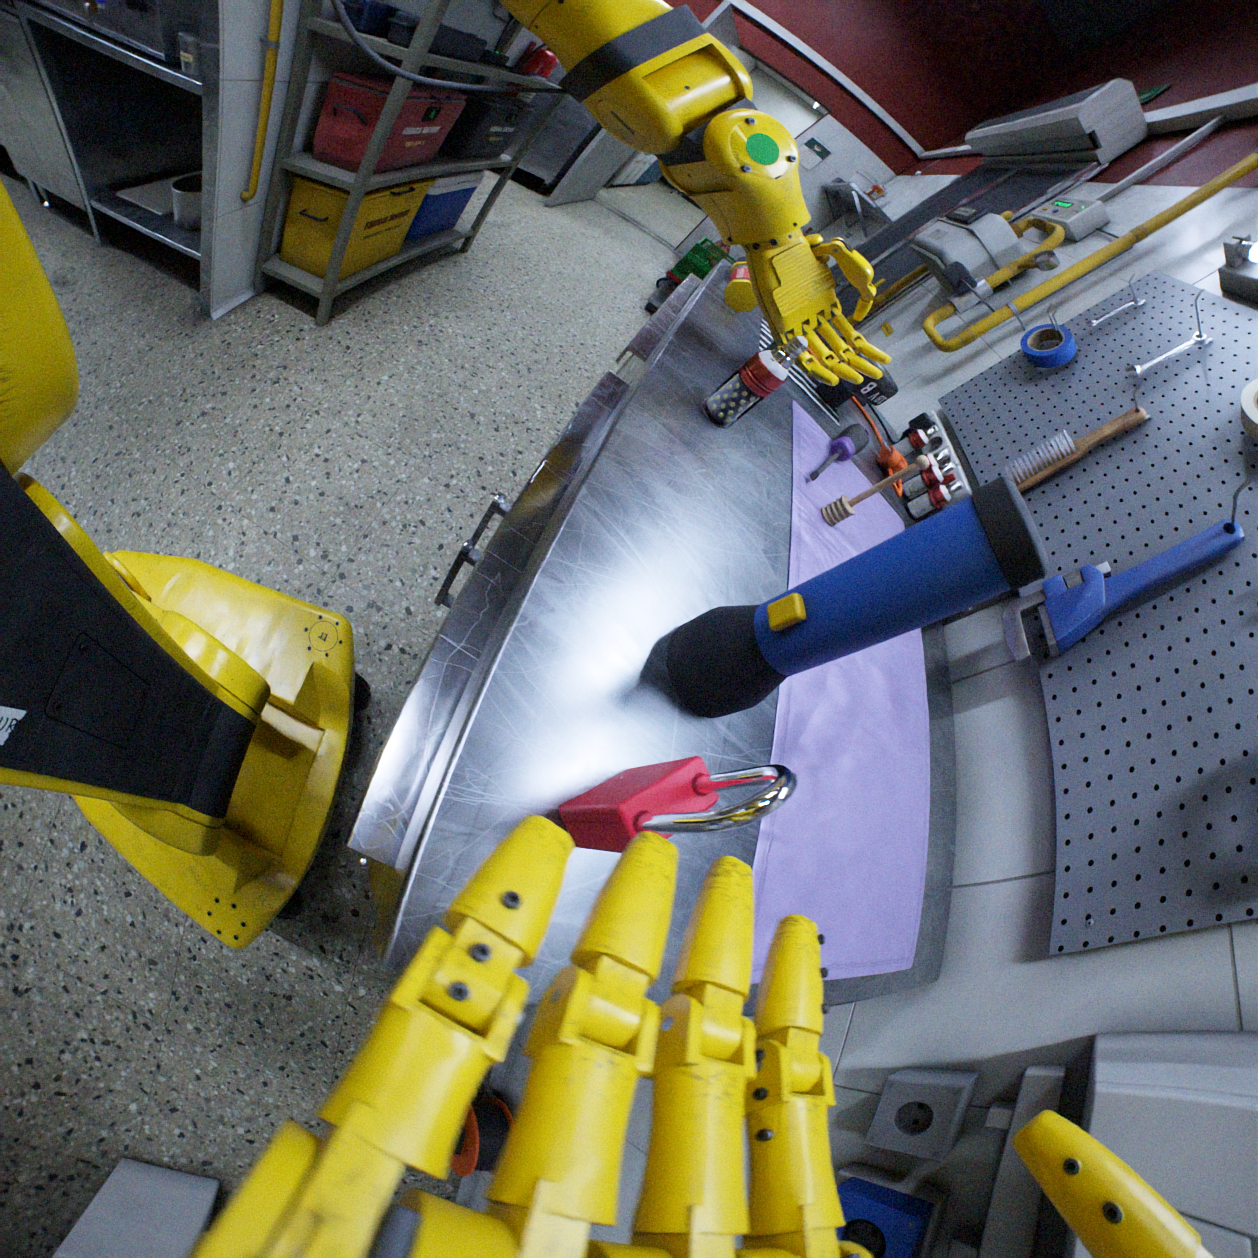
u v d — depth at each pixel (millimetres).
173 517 655
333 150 520
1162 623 237
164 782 189
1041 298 471
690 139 174
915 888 299
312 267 877
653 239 2955
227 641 458
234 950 476
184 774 222
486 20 449
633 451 265
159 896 404
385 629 961
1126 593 269
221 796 276
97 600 101
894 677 375
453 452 1222
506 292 1616
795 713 270
